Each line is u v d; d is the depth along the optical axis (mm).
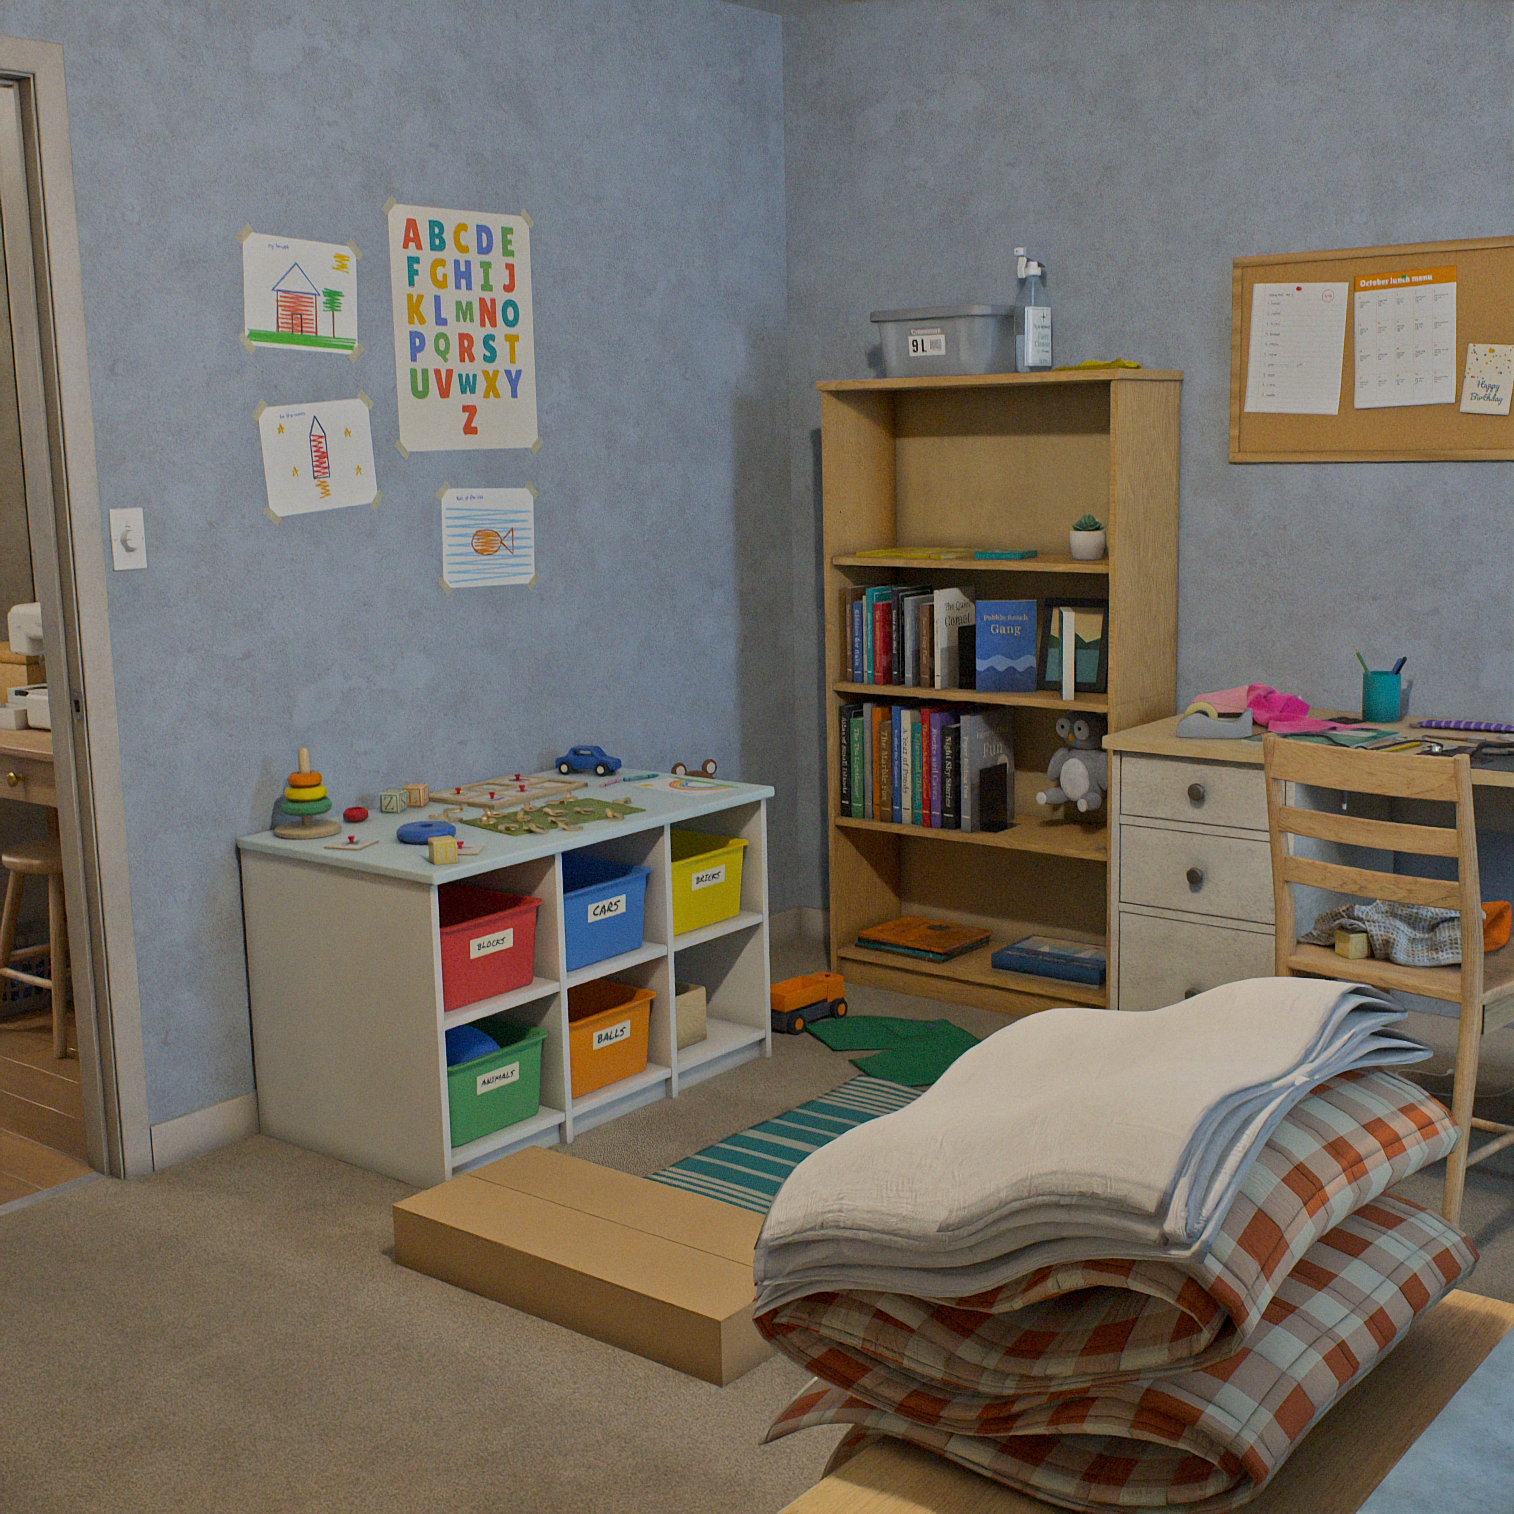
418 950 3498
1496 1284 3094
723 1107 3986
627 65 4485
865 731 4725
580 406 4462
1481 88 3869
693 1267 2981
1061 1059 1990
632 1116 3946
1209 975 3905
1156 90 4304
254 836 3793
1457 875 4134
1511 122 3843
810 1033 4459
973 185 4632
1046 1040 2032
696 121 4691
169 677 3656
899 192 4766
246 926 3823
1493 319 3909
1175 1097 1635
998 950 4617
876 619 4649
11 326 4983
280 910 3744
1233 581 4360
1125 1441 1714
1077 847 4384
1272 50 4126
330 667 3956
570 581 4486
